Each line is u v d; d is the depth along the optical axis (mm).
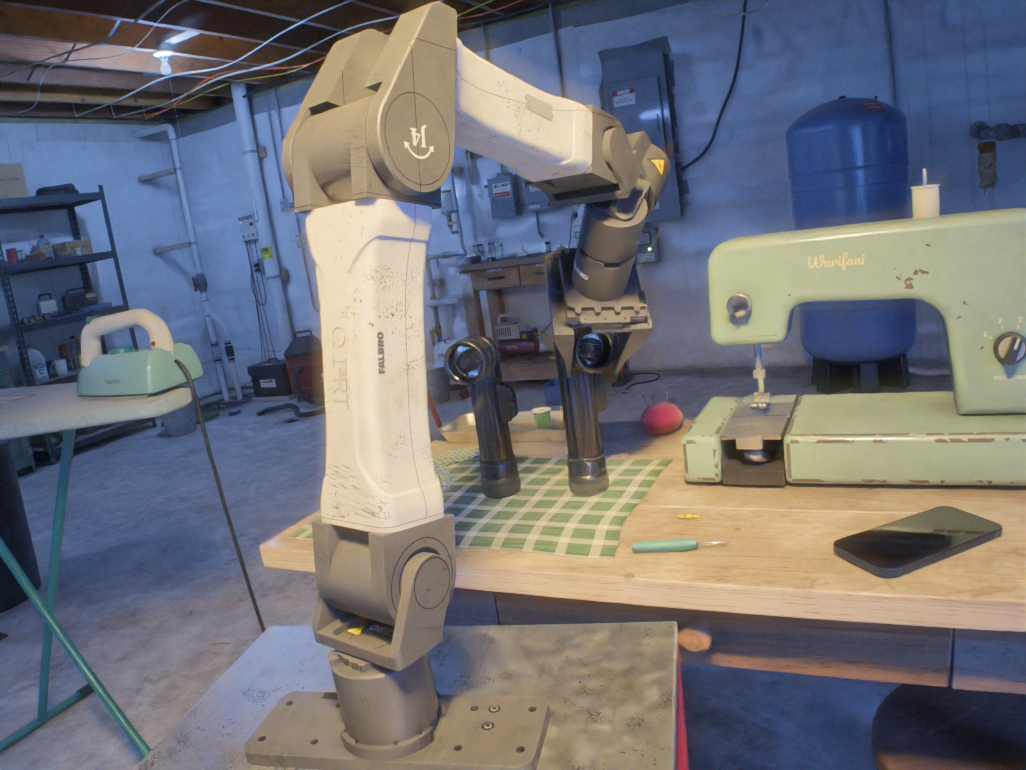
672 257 4774
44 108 5145
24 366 4684
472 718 487
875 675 656
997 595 549
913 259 753
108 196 5706
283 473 3881
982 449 718
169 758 496
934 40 3816
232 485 3796
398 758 457
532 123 555
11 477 2661
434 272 5545
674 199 4580
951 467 735
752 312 839
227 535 3092
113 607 2531
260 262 6177
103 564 2945
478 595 827
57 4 3224
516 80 539
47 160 5236
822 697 1582
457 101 477
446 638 611
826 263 791
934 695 883
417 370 467
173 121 6264
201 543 3039
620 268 713
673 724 469
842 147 3454
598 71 4648
